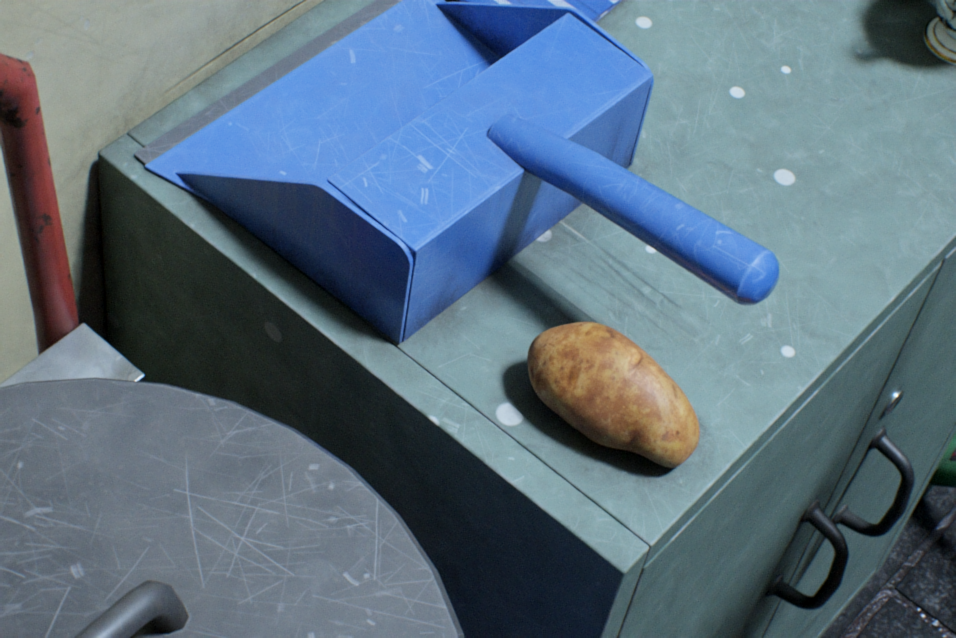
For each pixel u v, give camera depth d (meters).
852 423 1.339
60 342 1.072
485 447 1.079
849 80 1.299
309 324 1.120
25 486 0.857
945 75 1.314
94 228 1.239
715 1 1.332
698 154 1.239
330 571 0.849
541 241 1.177
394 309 1.095
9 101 0.945
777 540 1.386
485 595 1.162
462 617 1.200
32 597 0.822
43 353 1.066
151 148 1.183
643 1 1.323
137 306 1.266
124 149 1.183
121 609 0.780
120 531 0.848
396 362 1.108
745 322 1.157
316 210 1.088
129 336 1.301
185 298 1.211
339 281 1.117
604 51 1.165
